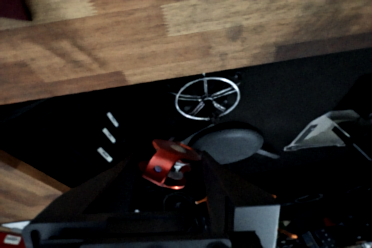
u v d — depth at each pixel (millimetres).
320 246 6506
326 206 4691
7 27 226
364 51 1262
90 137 884
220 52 283
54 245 73
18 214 679
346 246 5451
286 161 2428
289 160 2416
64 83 292
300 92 1490
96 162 883
